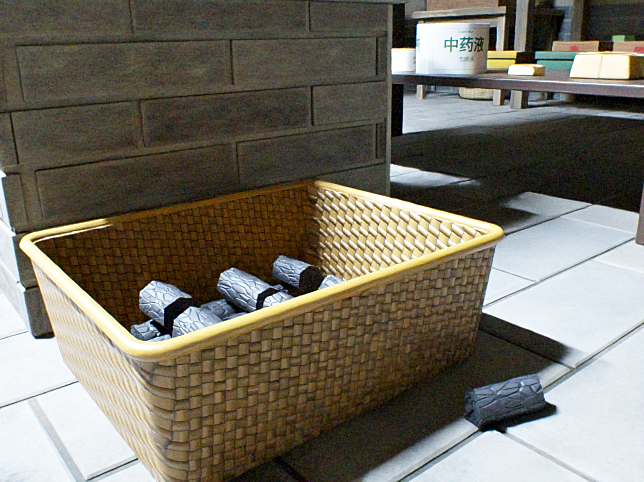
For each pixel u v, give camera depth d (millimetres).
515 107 2756
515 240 952
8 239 636
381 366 504
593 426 489
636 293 744
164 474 409
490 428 498
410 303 501
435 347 548
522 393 494
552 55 1339
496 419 492
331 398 476
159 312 552
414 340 523
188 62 699
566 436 478
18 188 614
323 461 458
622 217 1061
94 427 504
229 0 712
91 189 663
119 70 651
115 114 660
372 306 471
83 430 500
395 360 515
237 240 721
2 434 495
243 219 721
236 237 719
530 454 458
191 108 715
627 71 973
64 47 610
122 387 420
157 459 406
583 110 2680
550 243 935
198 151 734
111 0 629
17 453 471
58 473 449
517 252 899
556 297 740
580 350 612
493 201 1188
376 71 890
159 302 557
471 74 1203
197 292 697
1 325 697
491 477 435
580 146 1775
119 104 660
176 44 684
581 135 1976
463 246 518
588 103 2971
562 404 521
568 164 1522
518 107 2744
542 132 2068
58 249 593
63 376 585
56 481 440
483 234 576
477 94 3145
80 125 639
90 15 619
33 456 468
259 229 738
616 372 568
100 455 469
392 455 463
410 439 481
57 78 613
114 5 632
